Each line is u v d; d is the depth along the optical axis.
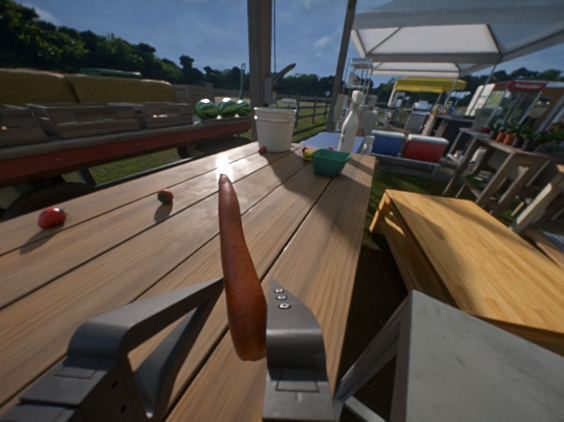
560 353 0.761
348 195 0.503
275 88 0.989
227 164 0.669
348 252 0.315
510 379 0.243
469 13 2.358
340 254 0.310
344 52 2.277
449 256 0.936
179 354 0.090
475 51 4.272
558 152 1.492
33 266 0.255
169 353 0.090
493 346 0.277
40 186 1.063
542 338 0.668
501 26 3.402
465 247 1.004
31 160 0.920
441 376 0.243
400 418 0.217
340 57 2.319
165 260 0.280
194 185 0.503
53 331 0.190
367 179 0.615
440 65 6.463
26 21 34.764
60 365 0.058
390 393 0.810
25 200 0.977
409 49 4.674
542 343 0.793
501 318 0.668
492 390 0.233
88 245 0.295
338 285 0.258
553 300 0.743
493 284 0.799
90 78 1.516
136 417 0.067
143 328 0.069
